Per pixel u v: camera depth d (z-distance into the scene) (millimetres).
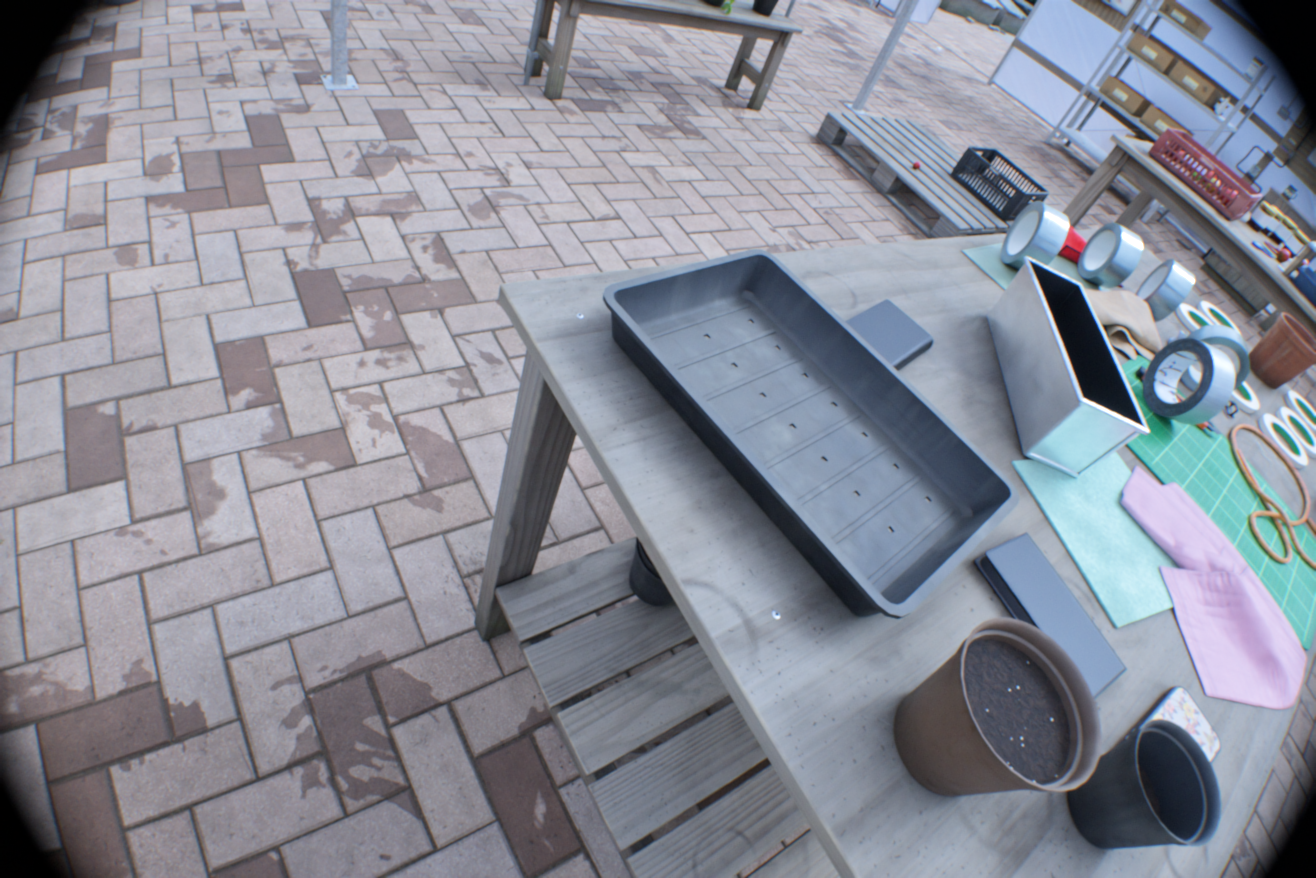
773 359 672
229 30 2301
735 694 448
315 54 2356
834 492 580
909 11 3335
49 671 918
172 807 878
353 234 1772
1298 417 1106
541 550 1360
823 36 4790
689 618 474
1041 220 945
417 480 1370
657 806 884
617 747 918
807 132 3316
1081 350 782
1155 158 2133
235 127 1921
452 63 2612
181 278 1493
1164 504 744
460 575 1271
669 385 564
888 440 649
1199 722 533
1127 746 423
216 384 1349
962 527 597
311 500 1266
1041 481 688
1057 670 420
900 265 902
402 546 1270
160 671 989
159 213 1600
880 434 651
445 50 2674
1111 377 713
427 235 1865
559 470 823
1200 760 422
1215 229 1977
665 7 2522
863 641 493
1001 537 616
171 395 1298
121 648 985
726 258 674
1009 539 618
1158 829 379
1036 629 420
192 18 2298
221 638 1056
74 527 1069
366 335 1564
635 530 511
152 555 1094
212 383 1347
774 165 2906
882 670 482
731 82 3311
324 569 1192
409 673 1125
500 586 1014
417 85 2413
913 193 3257
